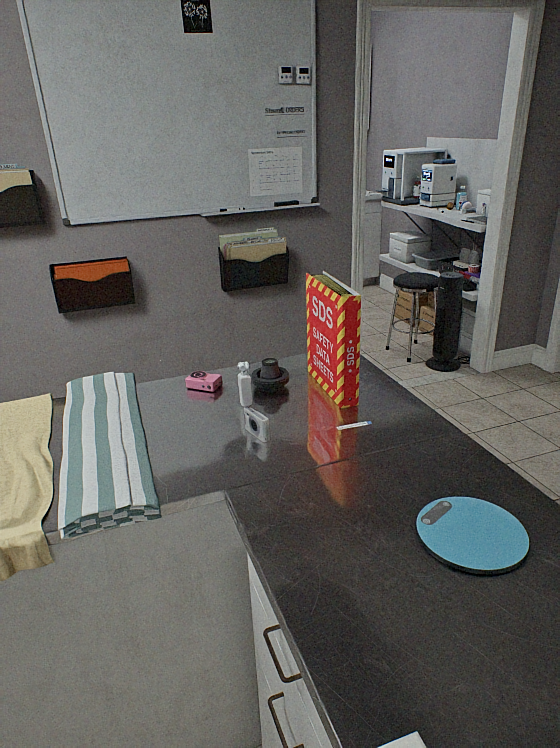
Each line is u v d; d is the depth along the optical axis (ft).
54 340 8.824
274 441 4.409
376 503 3.670
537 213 11.179
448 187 13.565
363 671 2.582
